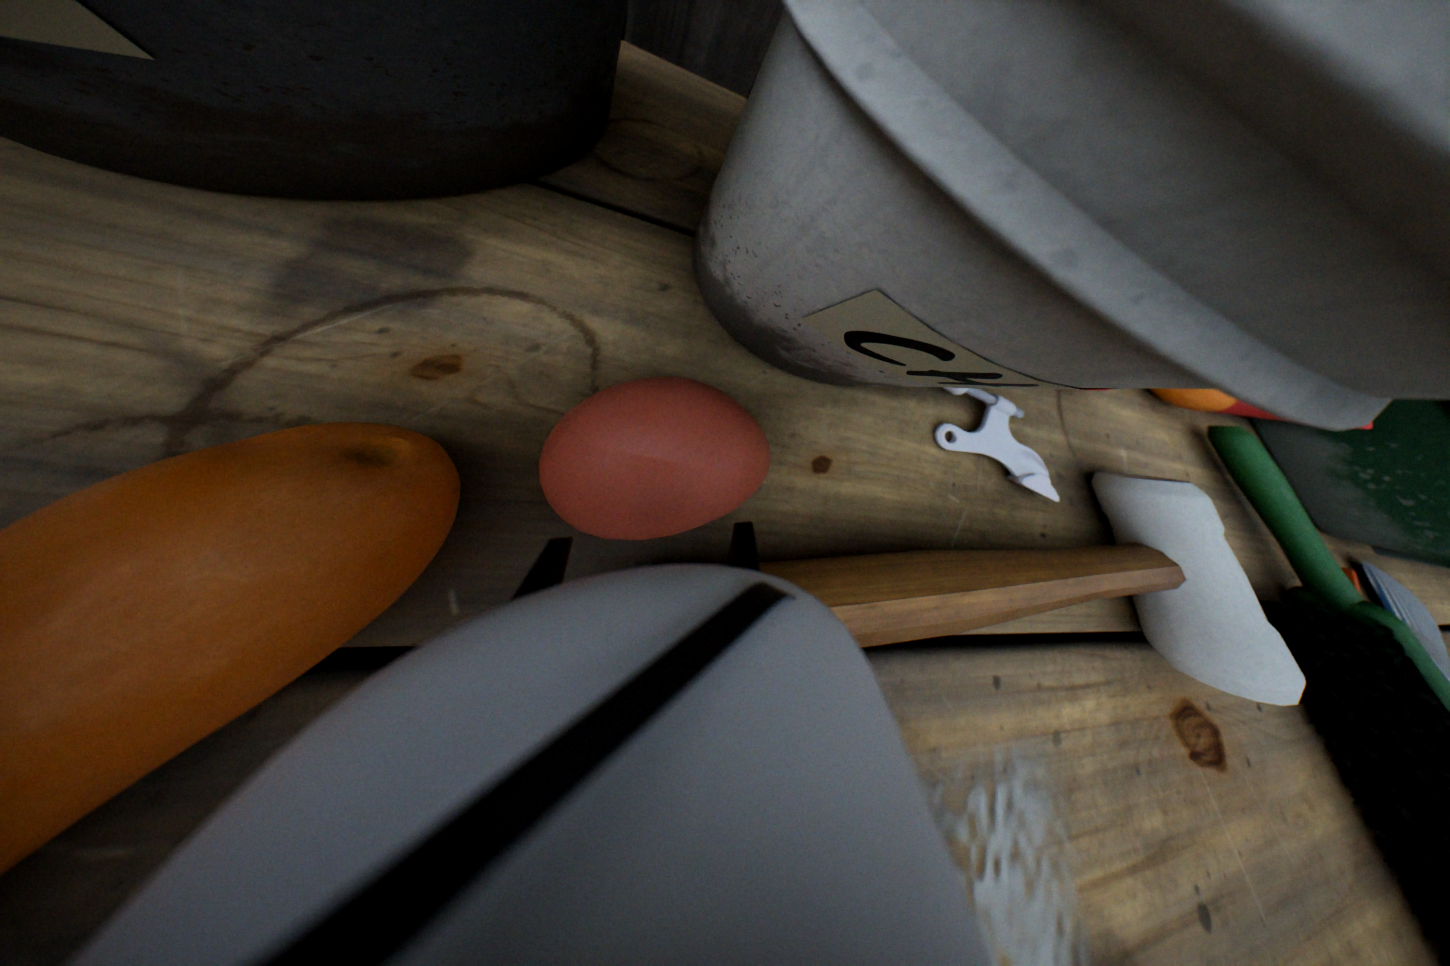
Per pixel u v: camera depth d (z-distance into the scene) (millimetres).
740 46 341
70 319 103
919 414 216
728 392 174
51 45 77
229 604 60
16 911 66
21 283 103
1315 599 255
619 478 97
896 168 63
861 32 55
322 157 122
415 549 81
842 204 78
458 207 167
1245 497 304
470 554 112
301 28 86
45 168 117
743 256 129
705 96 301
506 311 152
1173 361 51
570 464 99
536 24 117
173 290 115
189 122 100
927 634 127
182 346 110
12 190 112
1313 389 54
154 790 76
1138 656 191
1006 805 134
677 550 133
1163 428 326
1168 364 66
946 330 85
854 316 101
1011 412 229
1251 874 157
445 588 106
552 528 122
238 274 123
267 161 119
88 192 119
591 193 202
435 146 135
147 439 98
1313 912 159
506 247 166
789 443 173
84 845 71
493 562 113
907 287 80
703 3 311
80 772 52
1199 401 310
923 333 90
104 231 116
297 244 134
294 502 71
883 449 193
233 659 59
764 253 115
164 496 65
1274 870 162
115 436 96
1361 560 350
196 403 105
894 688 139
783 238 103
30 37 74
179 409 103
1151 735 171
